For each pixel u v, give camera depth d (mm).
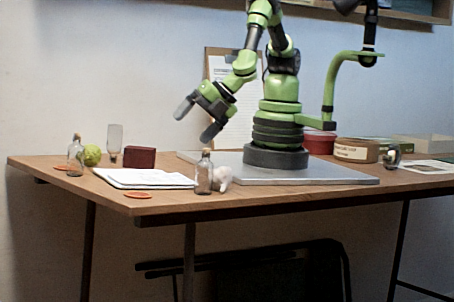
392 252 3236
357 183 2136
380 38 2994
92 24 2238
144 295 2492
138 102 2374
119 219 2393
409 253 3311
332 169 2251
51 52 2172
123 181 1825
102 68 2280
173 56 2426
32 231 2217
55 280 2285
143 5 2332
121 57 2314
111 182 1855
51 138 2212
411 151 2853
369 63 1891
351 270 3092
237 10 2551
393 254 3243
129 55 2330
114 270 2408
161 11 2375
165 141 2455
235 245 2697
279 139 2178
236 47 2572
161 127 2438
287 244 2831
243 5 2563
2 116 2110
